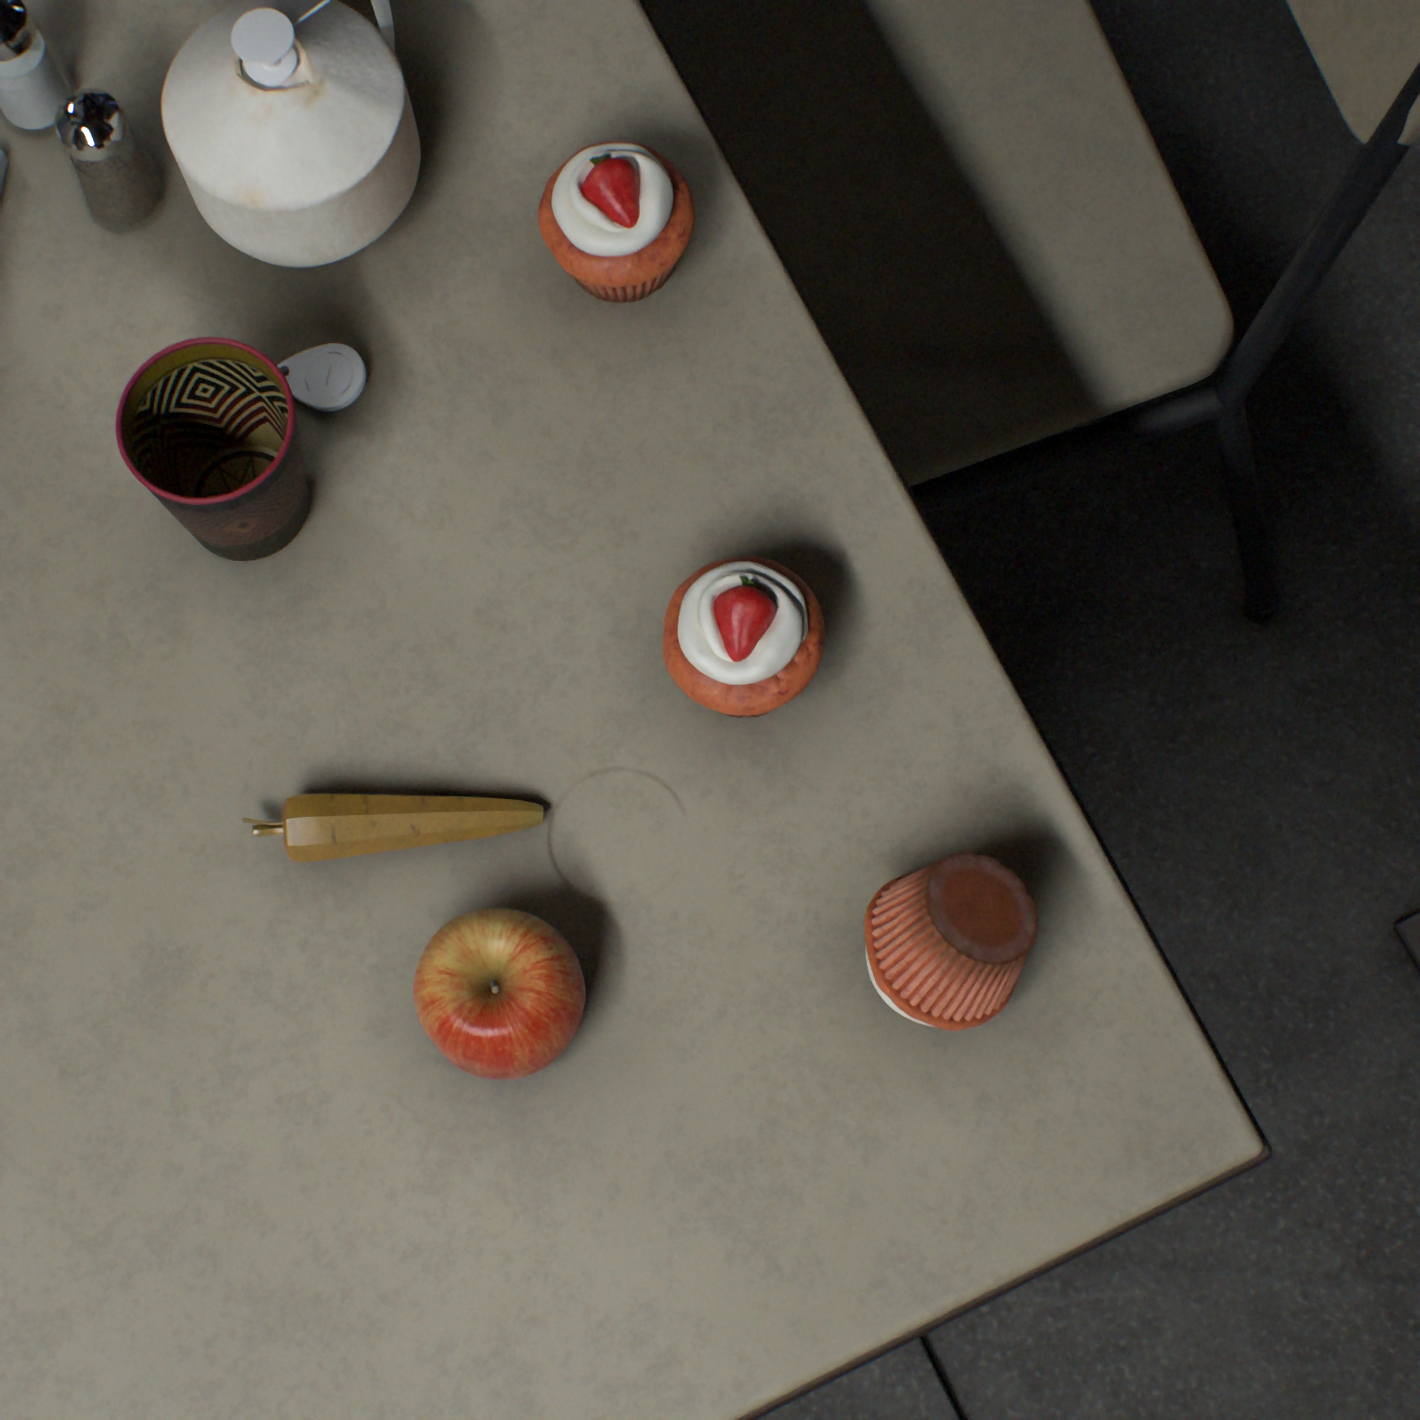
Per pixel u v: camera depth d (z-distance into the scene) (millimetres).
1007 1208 1241
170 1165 1256
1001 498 2136
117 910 1291
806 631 1266
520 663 1322
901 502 1341
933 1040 1264
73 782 1310
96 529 1347
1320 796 2060
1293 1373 1938
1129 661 2094
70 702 1322
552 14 1425
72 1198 1252
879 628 1323
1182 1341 1946
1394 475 2133
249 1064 1268
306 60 1278
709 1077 1261
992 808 1295
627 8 1425
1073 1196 1242
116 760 1313
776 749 1306
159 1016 1276
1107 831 2056
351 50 1297
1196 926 2033
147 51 1424
